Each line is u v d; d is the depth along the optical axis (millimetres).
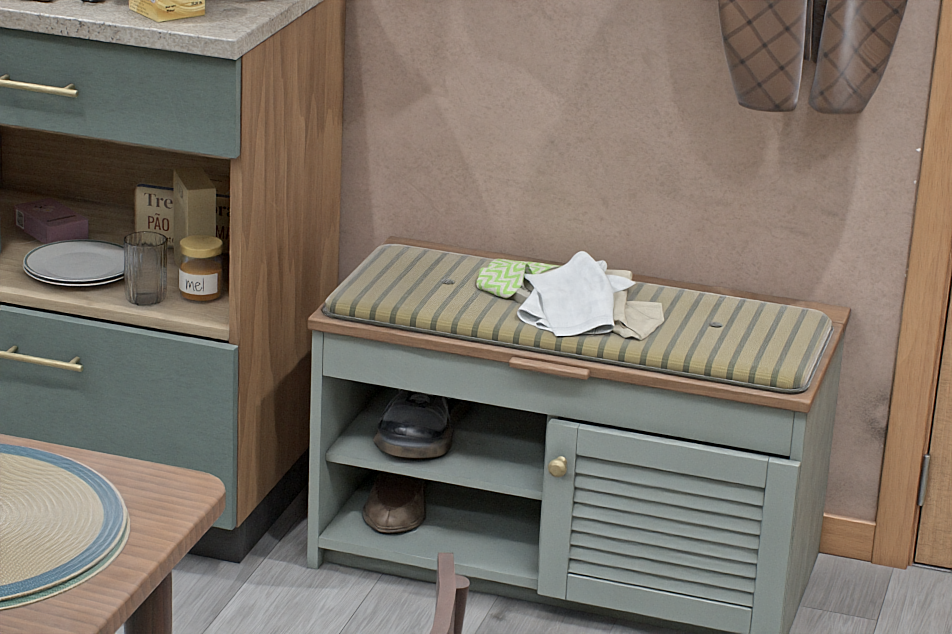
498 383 3517
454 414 3789
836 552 3853
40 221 3820
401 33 3765
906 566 3823
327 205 3827
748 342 3478
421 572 3711
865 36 3455
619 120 3708
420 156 3832
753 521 3462
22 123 3491
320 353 3588
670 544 3511
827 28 3417
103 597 2135
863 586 3767
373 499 3766
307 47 3619
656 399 3450
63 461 2361
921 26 3513
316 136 3723
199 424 3589
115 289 3664
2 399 3680
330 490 3733
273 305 3654
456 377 3535
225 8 3468
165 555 2216
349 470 3813
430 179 3842
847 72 3454
